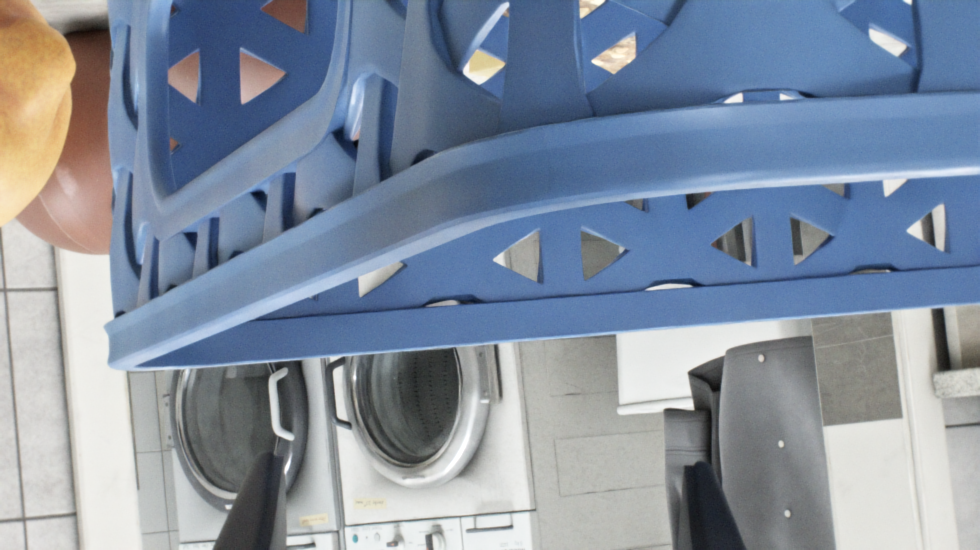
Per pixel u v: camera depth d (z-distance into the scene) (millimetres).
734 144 196
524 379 5107
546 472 5113
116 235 356
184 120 382
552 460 5129
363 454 5448
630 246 406
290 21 505
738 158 196
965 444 3059
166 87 335
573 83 200
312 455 5578
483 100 206
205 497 5801
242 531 244
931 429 2996
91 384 2182
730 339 4889
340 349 388
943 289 423
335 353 388
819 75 200
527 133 199
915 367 2991
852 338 3032
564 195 198
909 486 2973
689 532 248
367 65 232
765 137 197
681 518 258
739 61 198
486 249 398
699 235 411
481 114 206
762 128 197
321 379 5554
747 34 199
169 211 320
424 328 393
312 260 250
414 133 218
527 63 202
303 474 5602
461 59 210
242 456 6025
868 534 3019
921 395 2992
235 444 6030
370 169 231
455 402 5679
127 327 346
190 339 315
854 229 420
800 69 200
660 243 408
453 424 5647
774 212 415
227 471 5860
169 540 6107
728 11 199
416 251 226
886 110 201
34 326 2164
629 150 196
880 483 3005
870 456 3016
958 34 205
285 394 5576
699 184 196
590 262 5284
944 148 202
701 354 4944
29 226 682
